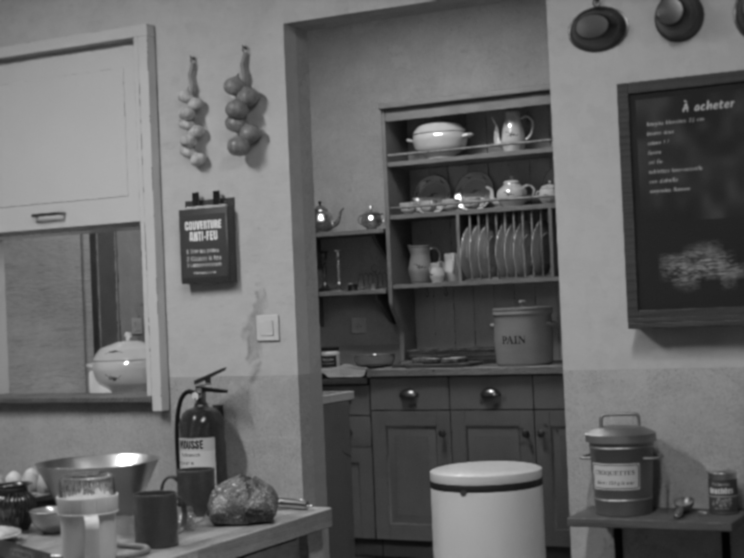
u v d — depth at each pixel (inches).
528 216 269.23
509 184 264.70
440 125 268.52
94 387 208.54
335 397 195.55
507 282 261.13
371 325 285.57
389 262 272.10
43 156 189.45
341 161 288.61
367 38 285.74
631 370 153.45
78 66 186.78
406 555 263.22
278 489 174.15
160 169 182.16
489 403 252.49
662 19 147.87
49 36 190.54
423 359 260.47
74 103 186.99
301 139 176.29
